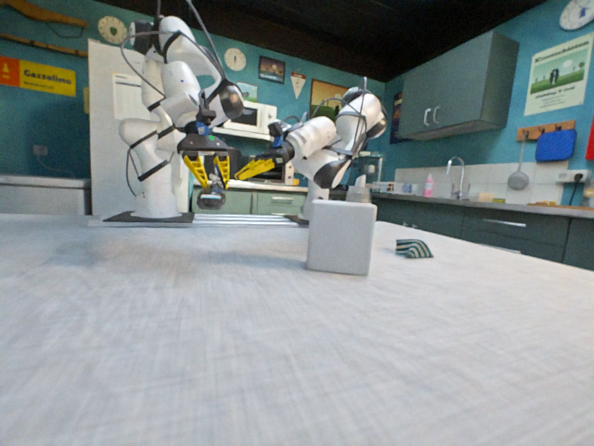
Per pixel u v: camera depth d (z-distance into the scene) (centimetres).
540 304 48.3
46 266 49.1
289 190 226.7
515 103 183.3
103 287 42.1
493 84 176.4
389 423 21.1
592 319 43.4
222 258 62.6
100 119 161.9
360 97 88.5
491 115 180.1
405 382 25.8
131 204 175.1
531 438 20.6
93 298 38.2
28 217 95.0
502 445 19.8
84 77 204.3
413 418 21.7
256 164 61.1
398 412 22.2
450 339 34.2
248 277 51.4
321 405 22.4
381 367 27.8
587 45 148.9
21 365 24.2
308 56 267.5
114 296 39.3
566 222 114.7
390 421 21.3
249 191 211.1
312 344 31.0
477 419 22.0
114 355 26.6
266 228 109.2
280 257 67.2
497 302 47.8
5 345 26.7
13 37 180.4
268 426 20.0
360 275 57.6
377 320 37.9
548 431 21.3
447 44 229.7
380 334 34.3
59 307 35.0
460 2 200.8
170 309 36.7
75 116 205.6
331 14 226.4
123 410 20.5
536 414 22.9
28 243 62.9
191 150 57.5
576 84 153.1
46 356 25.7
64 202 161.8
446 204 170.8
